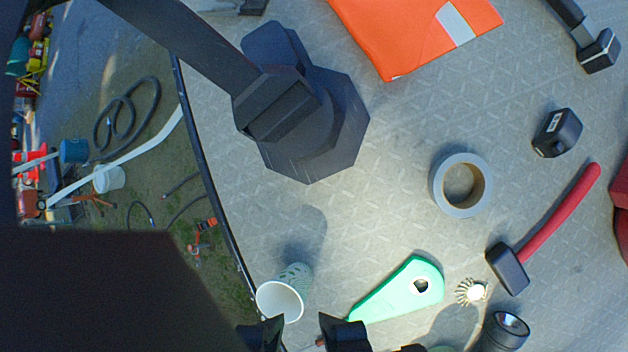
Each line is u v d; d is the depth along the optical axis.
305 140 0.358
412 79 0.385
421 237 0.393
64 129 2.435
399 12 0.373
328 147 0.384
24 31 2.387
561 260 0.304
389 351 0.413
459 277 0.373
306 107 0.317
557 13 0.256
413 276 0.383
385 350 0.415
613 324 0.215
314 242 0.448
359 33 0.373
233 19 0.477
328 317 0.182
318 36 0.427
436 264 0.386
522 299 0.331
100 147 2.043
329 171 0.425
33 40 2.605
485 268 0.358
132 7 0.151
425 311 0.392
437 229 0.384
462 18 0.344
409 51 0.367
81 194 2.270
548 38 0.292
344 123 0.413
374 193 0.414
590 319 0.257
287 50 0.389
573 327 0.276
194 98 0.512
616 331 0.203
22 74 2.802
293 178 0.444
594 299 0.259
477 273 0.363
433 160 0.383
